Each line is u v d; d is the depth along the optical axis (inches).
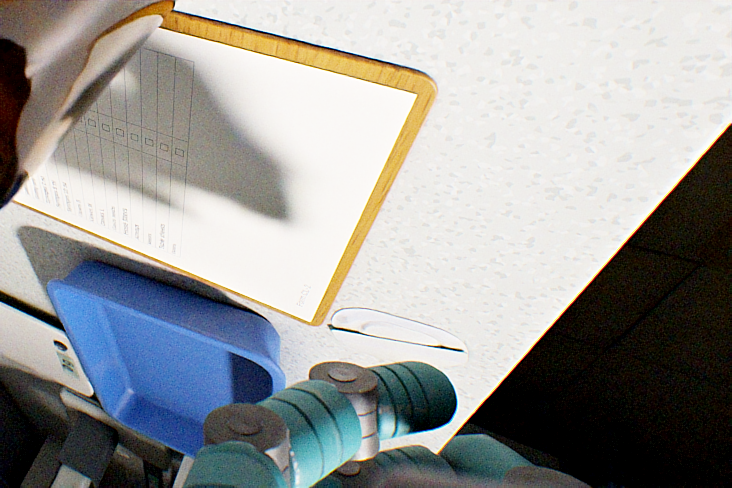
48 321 23.82
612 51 7.22
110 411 24.13
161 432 23.66
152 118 11.98
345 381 7.88
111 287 16.95
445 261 11.09
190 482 5.93
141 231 15.36
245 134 11.02
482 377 13.05
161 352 20.74
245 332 15.14
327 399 7.46
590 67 7.47
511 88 8.15
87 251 18.14
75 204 16.04
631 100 7.51
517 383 67.26
